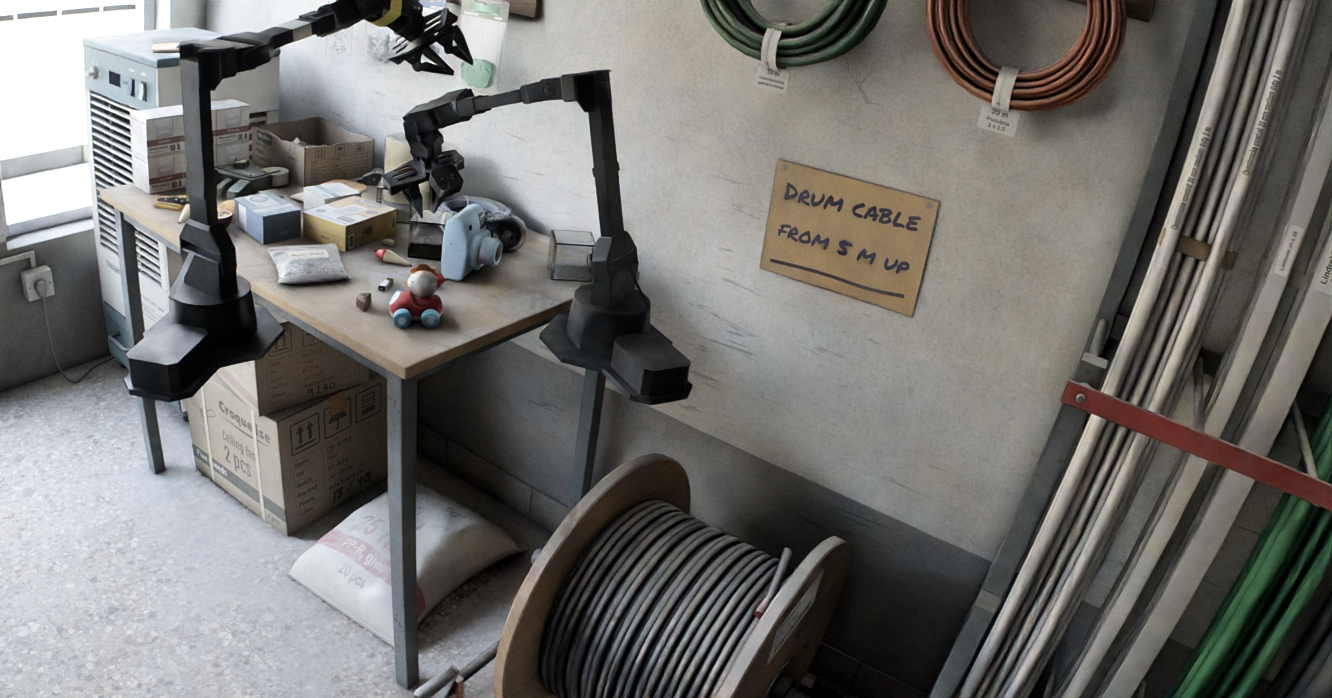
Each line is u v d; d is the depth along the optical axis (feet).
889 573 5.395
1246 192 3.157
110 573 5.524
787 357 5.336
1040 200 4.224
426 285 4.410
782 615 3.968
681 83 5.152
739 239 5.268
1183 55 3.523
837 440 5.317
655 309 5.773
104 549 5.721
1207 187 3.292
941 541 5.122
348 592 5.708
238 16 7.414
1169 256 3.380
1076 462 3.793
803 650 4.968
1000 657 4.257
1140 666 3.828
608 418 6.301
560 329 4.620
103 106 6.578
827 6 4.179
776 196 5.033
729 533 6.014
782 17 4.675
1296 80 3.353
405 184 4.813
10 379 7.189
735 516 5.938
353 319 4.405
